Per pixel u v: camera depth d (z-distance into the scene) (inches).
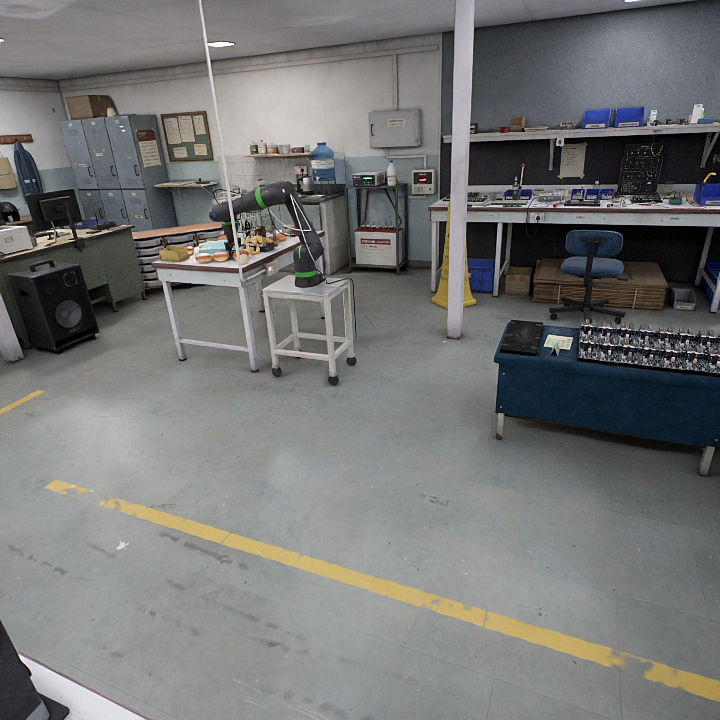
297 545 80.64
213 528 85.08
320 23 159.41
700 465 90.66
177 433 112.77
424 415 114.20
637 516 82.49
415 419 112.86
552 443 101.95
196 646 65.66
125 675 62.62
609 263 152.43
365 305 185.63
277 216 222.68
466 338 152.88
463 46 120.90
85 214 272.38
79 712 28.50
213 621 68.89
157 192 257.66
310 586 73.30
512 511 85.03
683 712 55.47
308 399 123.73
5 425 119.98
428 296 191.29
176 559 79.30
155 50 191.86
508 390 98.21
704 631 63.88
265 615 69.32
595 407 92.78
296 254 122.51
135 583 75.46
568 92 180.36
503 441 103.47
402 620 67.52
